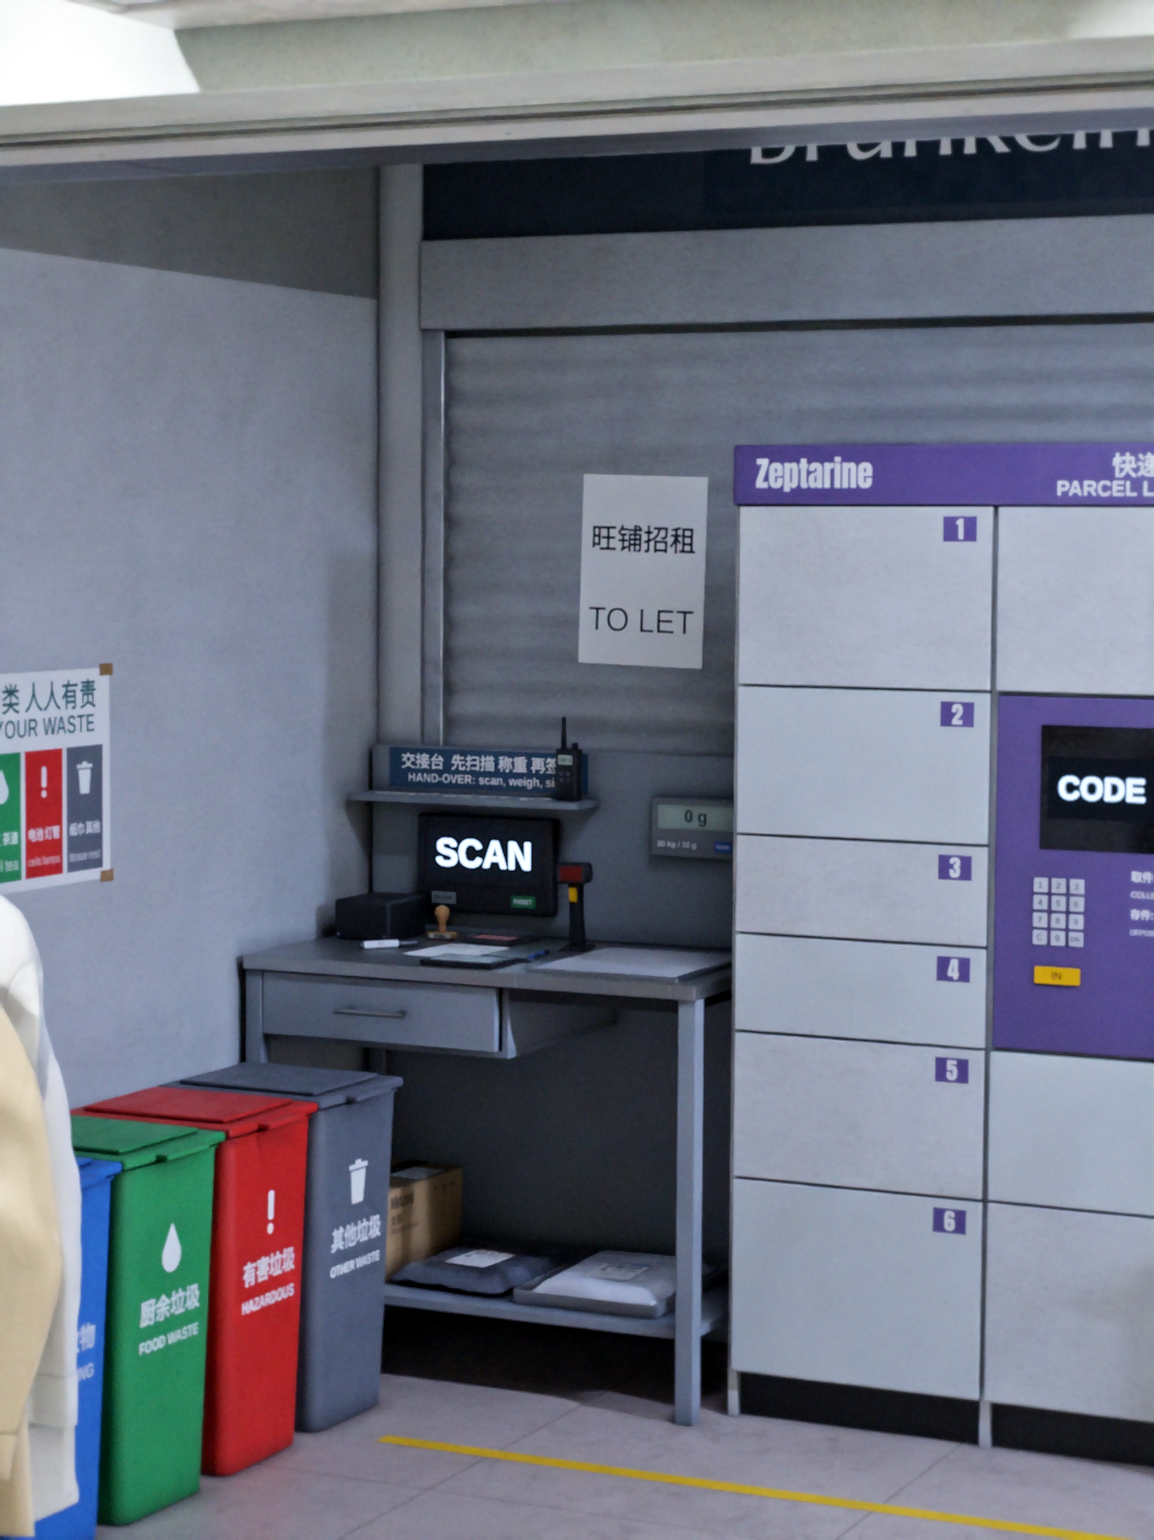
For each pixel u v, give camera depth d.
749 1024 6.653
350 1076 6.736
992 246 6.865
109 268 6.517
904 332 7.007
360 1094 6.604
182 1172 6.055
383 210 7.486
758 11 2.631
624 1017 7.305
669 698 7.313
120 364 6.566
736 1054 6.670
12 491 6.250
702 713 7.270
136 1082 6.721
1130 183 6.748
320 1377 6.597
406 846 7.502
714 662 7.260
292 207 7.147
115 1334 5.929
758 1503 6.142
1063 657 6.318
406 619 7.531
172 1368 6.073
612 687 7.360
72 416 6.421
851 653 6.504
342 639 7.420
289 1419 6.488
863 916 6.530
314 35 2.806
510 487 7.444
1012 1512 6.094
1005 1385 6.468
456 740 7.537
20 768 6.308
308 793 7.309
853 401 7.067
